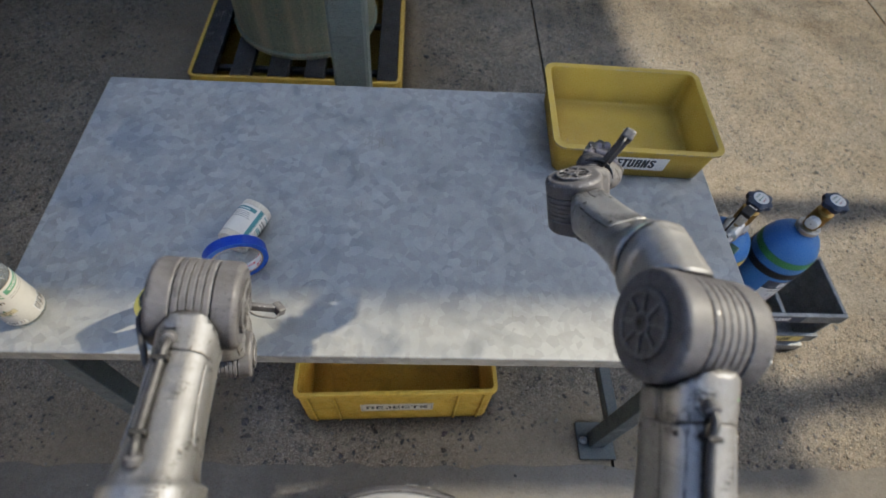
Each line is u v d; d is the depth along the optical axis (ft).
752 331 1.168
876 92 7.762
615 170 2.089
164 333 1.411
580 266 2.995
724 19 8.563
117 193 3.101
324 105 3.587
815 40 8.382
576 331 2.775
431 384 5.011
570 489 4.610
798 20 8.657
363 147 3.398
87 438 4.630
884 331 5.617
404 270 2.921
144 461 1.233
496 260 2.987
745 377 1.191
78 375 3.093
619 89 3.635
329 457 4.649
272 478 4.533
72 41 7.447
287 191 3.174
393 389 4.966
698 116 3.413
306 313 2.750
